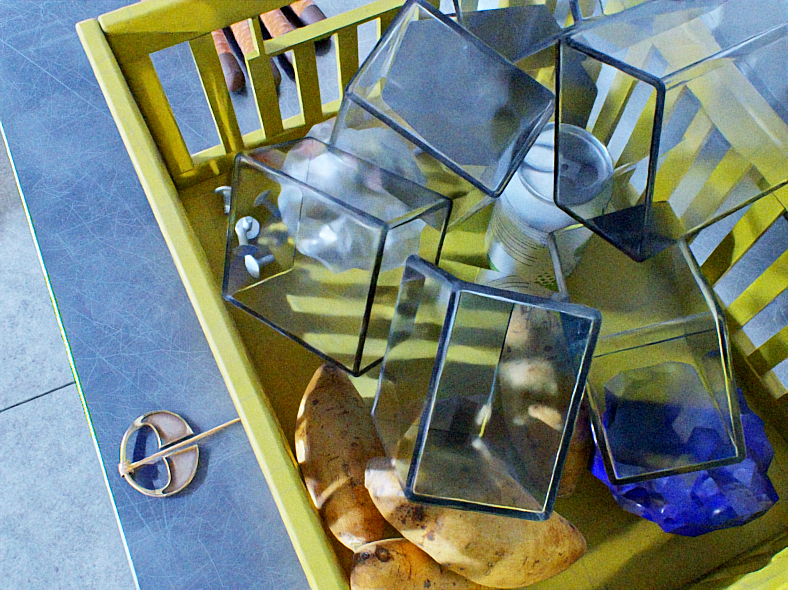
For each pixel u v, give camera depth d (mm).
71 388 1390
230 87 585
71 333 514
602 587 440
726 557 447
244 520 466
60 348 1421
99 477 1326
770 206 402
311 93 522
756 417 445
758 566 392
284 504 303
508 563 351
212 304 338
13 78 600
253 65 474
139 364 505
